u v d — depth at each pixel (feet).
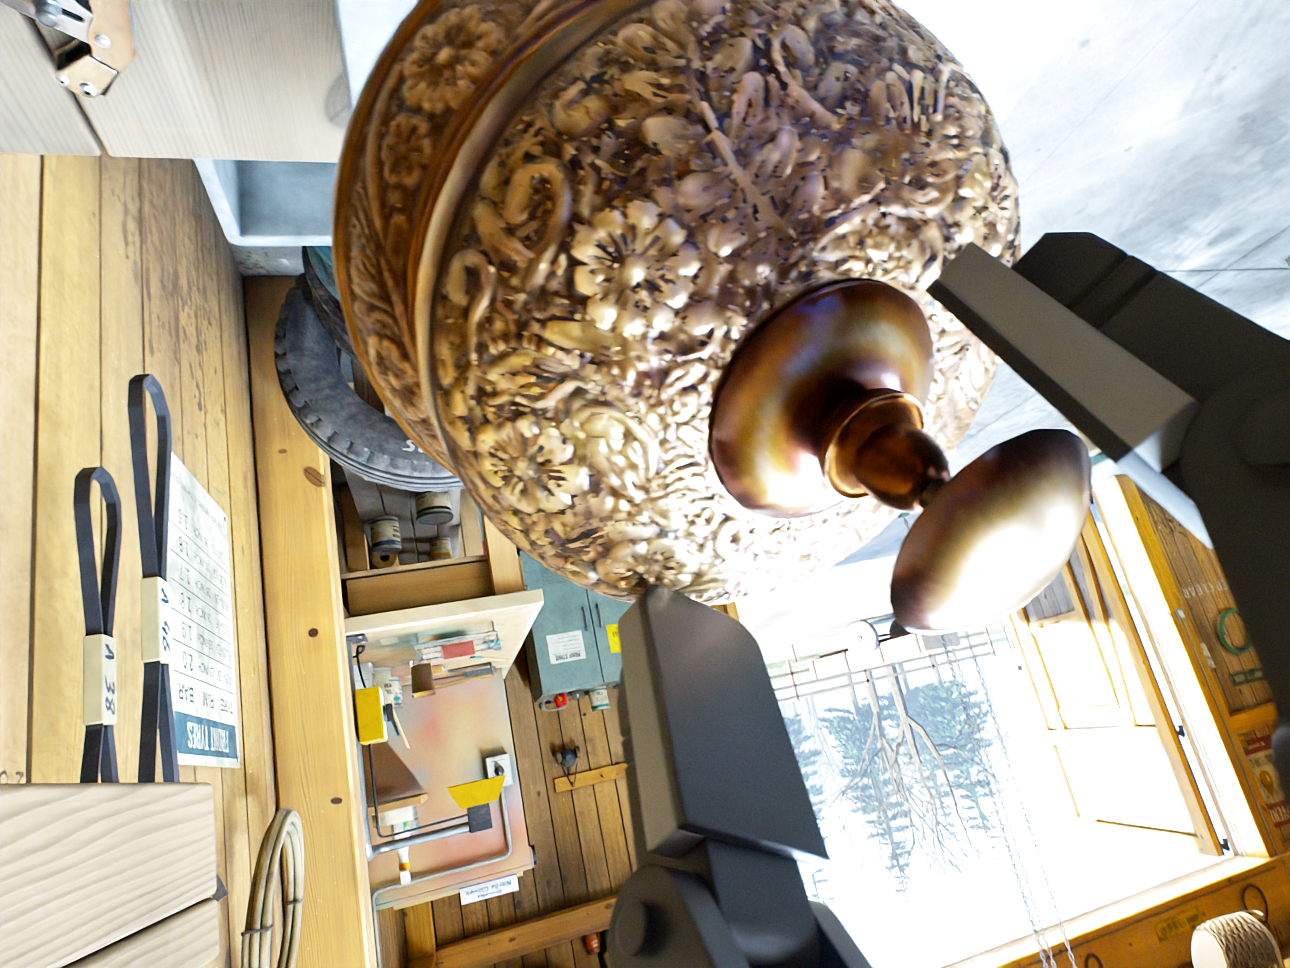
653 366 0.276
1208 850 19.895
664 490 0.308
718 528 0.331
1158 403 0.181
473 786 6.241
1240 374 0.182
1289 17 5.749
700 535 0.330
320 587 5.353
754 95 0.252
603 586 0.360
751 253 0.264
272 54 1.348
